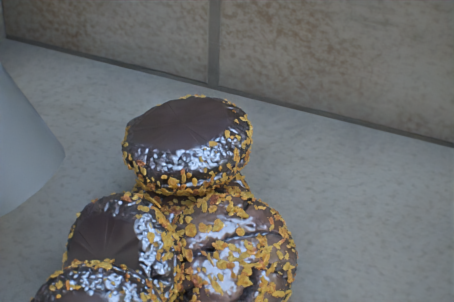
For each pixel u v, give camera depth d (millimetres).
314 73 820
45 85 865
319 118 840
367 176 785
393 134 826
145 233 616
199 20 829
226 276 641
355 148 811
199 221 652
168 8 833
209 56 848
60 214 742
